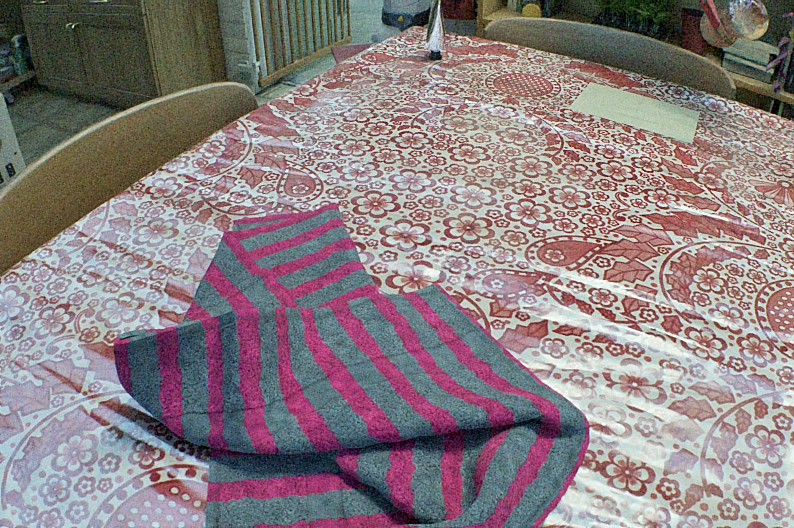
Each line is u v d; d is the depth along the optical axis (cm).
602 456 37.2
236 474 36.3
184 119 78.0
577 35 101.3
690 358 43.5
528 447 36.2
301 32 304.6
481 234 56.3
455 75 88.1
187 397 37.6
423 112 77.6
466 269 52.3
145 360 35.6
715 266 52.2
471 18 190.4
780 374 41.5
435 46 91.3
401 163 66.9
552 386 42.0
